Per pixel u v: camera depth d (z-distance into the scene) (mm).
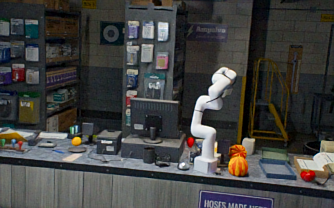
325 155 2764
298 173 2675
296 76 8127
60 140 3168
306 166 2713
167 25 4521
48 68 5544
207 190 2531
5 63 5023
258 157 2981
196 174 2543
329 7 7841
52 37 5112
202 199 2546
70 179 2673
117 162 2699
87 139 3233
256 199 2489
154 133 2814
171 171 2574
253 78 7486
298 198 2448
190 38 6969
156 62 4601
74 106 7534
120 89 7334
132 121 2850
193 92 7126
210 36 6908
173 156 2743
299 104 8232
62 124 5666
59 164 2668
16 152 2796
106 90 7382
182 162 2614
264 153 3080
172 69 4719
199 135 2618
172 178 2558
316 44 7987
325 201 2425
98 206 2673
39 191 2724
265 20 8062
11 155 2749
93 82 7396
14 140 2851
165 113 2787
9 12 4902
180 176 2547
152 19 4658
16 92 5008
